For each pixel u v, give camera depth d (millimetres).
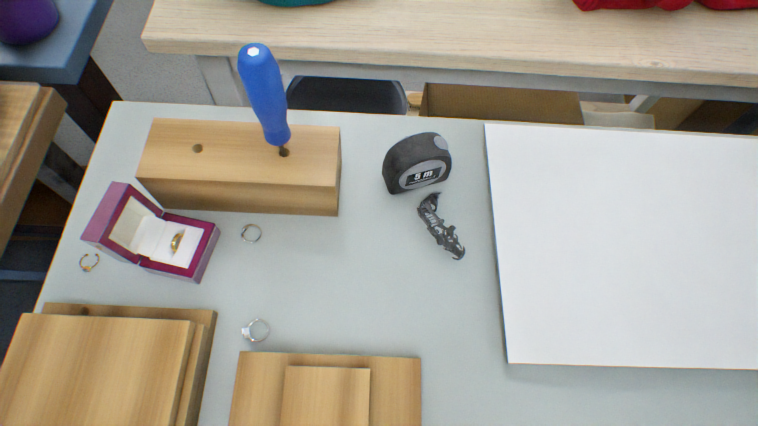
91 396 338
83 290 421
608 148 497
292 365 370
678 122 1369
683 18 552
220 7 520
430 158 433
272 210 459
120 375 346
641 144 502
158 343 358
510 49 511
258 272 438
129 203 399
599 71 519
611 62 510
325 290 433
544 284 421
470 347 415
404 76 596
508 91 1099
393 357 377
